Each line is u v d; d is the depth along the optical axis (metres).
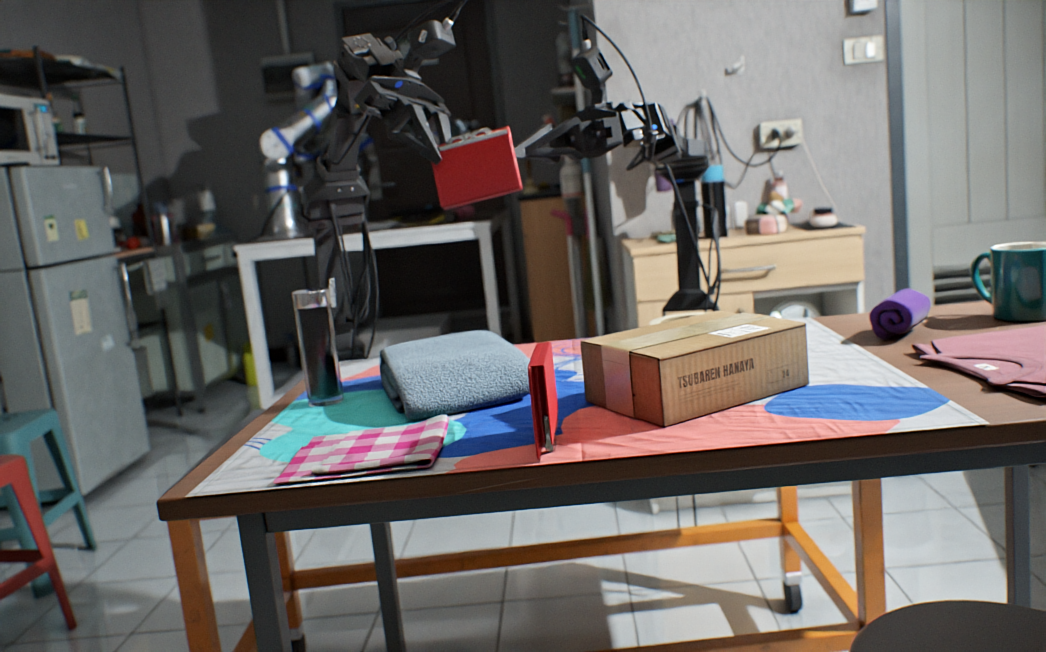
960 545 2.093
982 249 2.765
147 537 2.671
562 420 0.890
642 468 0.765
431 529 2.512
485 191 1.091
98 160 4.426
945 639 0.940
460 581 2.169
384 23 5.012
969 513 2.261
